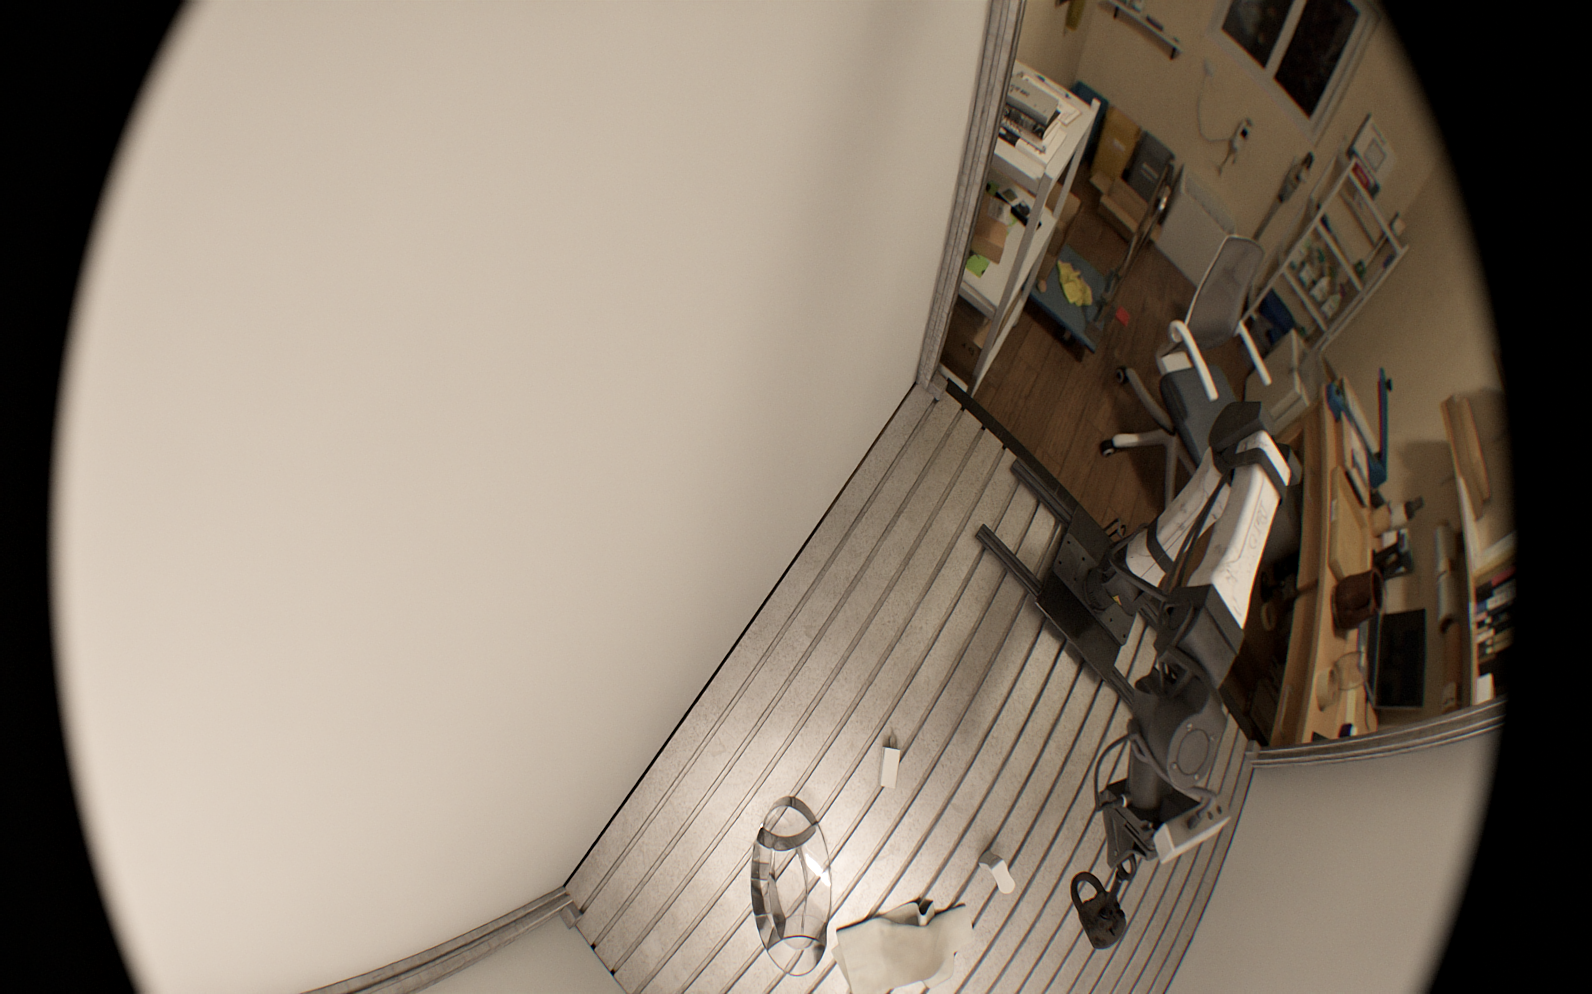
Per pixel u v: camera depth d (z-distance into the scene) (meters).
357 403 0.111
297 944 0.135
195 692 0.061
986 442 0.799
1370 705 0.462
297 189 0.056
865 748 0.695
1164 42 1.201
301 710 0.124
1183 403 1.165
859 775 0.674
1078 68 1.786
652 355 0.247
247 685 0.090
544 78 0.109
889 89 0.265
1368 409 0.743
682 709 0.697
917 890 0.614
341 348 0.096
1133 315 1.762
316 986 0.158
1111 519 1.510
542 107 0.115
